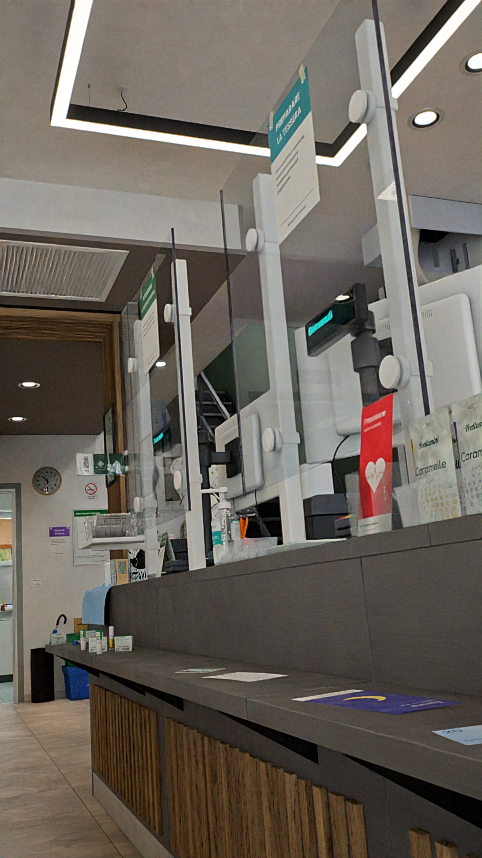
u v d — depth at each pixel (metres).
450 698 0.903
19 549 7.866
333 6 2.898
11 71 3.112
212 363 9.583
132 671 1.697
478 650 0.899
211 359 7.045
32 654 7.518
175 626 2.105
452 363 1.506
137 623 2.531
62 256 4.097
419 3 2.917
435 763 0.639
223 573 1.735
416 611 1.019
